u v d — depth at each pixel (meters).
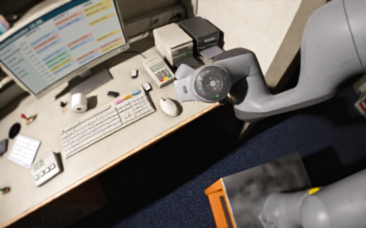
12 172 0.541
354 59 0.147
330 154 1.410
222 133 1.489
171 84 0.790
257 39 0.684
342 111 1.670
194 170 1.329
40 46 0.492
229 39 0.843
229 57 0.347
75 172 0.576
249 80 0.348
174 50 0.749
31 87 0.572
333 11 0.145
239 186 0.612
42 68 0.558
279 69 0.652
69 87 0.756
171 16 1.009
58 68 0.613
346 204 0.216
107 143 0.642
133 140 0.653
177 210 1.179
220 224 0.954
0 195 0.483
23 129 0.646
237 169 1.341
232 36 0.811
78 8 0.494
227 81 0.314
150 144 0.659
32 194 0.512
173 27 0.804
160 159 1.259
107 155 0.618
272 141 1.466
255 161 1.376
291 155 0.674
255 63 0.347
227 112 1.230
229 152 1.409
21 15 0.550
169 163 1.349
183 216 1.159
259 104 0.350
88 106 0.720
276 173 0.637
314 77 0.208
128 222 1.113
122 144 0.643
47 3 0.580
